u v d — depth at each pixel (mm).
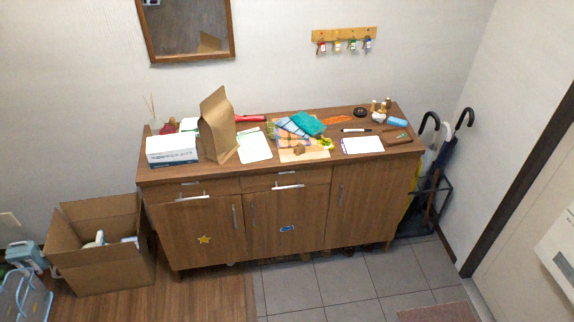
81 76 1568
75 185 1965
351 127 1766
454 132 1957
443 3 1611
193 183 1588
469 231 2036
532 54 1478
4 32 1400
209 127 1469
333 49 1675
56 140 1759
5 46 1435
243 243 1937
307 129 1692
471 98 1893
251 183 1646
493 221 1821
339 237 2044
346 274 2177
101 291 2057
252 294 2082
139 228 1886
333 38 1626
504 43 1622
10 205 1985
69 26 1425
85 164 1883
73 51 1492
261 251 2013
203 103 1402
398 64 1784
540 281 1640
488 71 1744
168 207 1663
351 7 1557
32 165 1833
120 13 1424
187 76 1648
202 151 1642
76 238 2123
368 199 1858
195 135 1686
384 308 2036
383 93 1886
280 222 1868
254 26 1545
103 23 1439
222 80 1690
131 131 1794
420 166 1830
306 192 1746
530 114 1523
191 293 2086
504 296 1891
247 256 2023
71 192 1993
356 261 2237
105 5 1396
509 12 1573
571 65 1312
